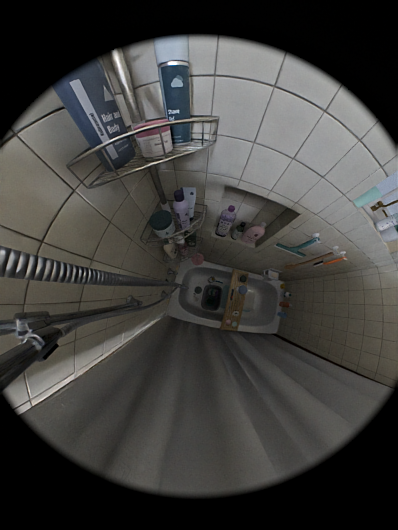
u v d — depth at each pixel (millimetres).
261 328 984
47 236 73
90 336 171
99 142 59
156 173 233
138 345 363
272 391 212
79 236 131
